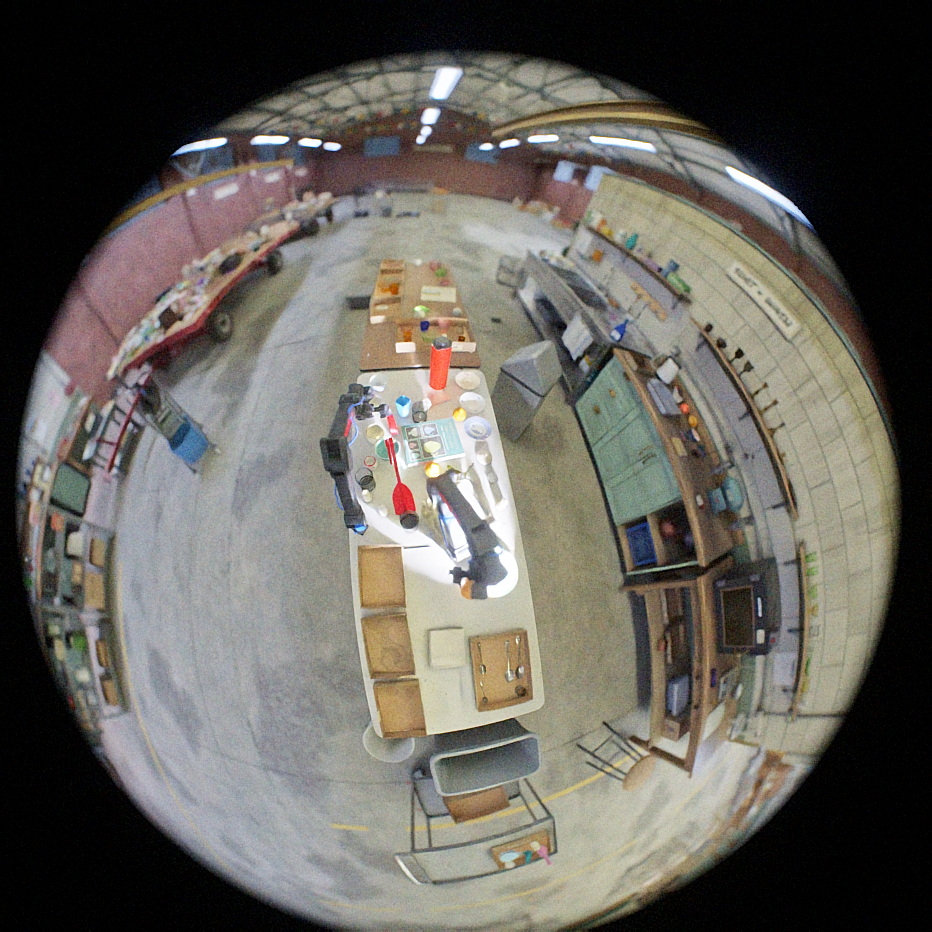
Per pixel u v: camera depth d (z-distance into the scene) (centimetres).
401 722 75.5
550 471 211.1
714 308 91.9
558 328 256.9
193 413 176.8
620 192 103.0
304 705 121.2
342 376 214.5
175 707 79.4
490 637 89.0
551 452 218.2
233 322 217.8
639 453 154.9
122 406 154.0
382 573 95.4
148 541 125.2
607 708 146.9
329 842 63.1
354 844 68.4
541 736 135.5
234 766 77.5
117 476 127.2
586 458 223.1
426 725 76.7
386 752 99.5
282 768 93.0
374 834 79.5
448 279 181.5
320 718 120.0
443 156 652.1
